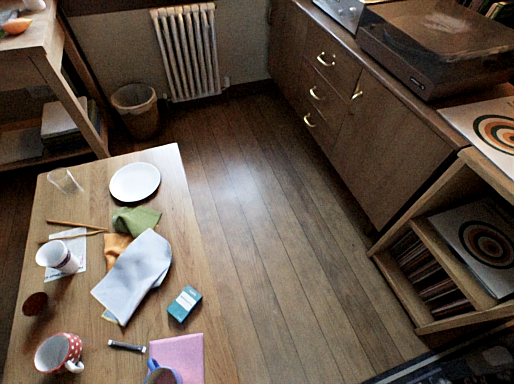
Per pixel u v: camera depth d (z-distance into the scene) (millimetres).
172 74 1829
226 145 1843
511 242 953
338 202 1572
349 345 1136
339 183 1656
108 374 704
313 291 1270
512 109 850
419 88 860
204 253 909
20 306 802
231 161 1757
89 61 1597
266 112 2058
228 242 1417
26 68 1070
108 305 804
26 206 1539
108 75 1696
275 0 1599
